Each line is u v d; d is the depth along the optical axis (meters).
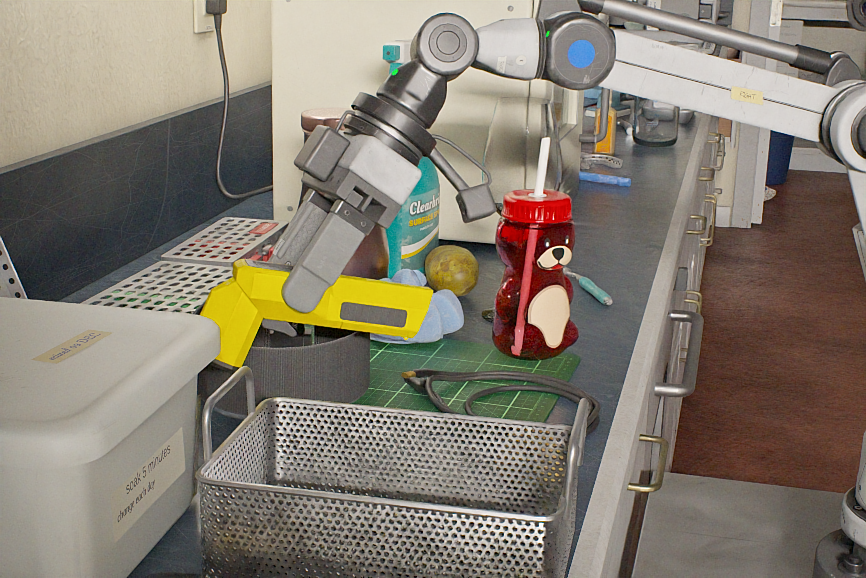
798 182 6.550
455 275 1.383
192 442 0.879
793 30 6.728
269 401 0.890
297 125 1.622
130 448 0.773
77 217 1.383
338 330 1.193
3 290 1.183
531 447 0.864
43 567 0.723
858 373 3.767
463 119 1.565
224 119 1.724
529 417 1.068
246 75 1.869
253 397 0.864
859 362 3.863
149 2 1.546
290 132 1.627
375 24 1.561
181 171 1.633
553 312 1.187
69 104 1.383
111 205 1.457
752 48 1.042
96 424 0.699
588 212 1.835
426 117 0.948
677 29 1.030
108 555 0.761
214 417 1.059
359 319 0.956
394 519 0.745
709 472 3.063
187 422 0.864
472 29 0.946
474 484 0.883
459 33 0.942
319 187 0.945
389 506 0.747
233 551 0.774
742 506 1.362
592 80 0.960
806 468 3.099
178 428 0.849
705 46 4.202
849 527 1.130
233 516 0.767
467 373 1.151
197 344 0.833
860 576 1.127
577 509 0.909
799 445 3.235
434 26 0.941
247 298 0.935
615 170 2.149
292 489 0.752
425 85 0.942
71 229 1.373
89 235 1.413
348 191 0.910
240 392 1.051
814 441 3.262
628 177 2.093
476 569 0.743
